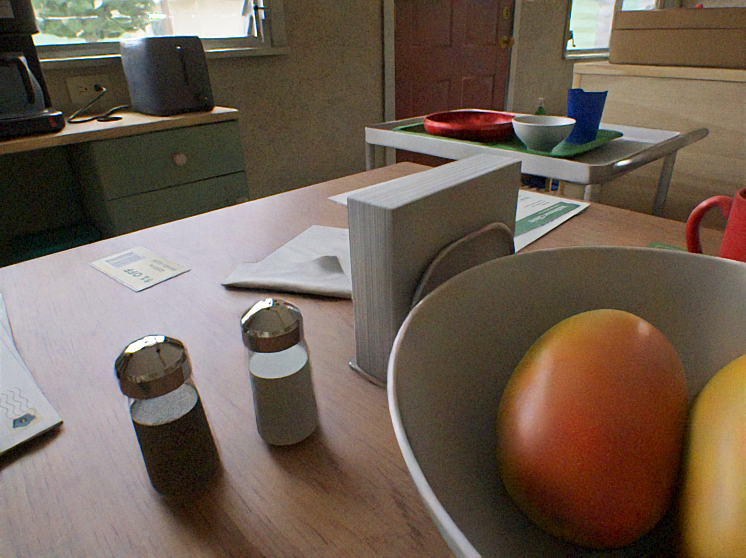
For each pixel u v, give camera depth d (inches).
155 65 45.04
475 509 7.63
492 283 11.49
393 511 9.15
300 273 18.50
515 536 7.59
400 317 11.37
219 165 50.48
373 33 75.51
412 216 10.55
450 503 7.17
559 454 6.93
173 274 18.80
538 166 30.89
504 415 8.14
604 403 7.33
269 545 8.57
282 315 9.46
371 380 12.65
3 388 12.37
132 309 16.47
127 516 9.14
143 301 16.98
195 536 8.74
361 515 9.09
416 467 5.98
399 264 10.71
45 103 44.45
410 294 11.40
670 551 7.89
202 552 8.46
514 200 14.04
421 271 11.46
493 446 9.39
